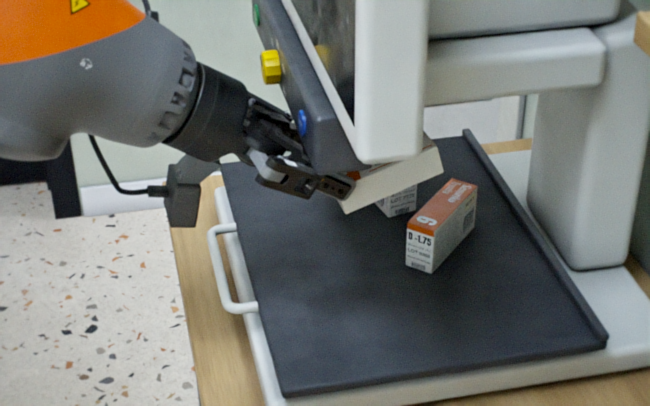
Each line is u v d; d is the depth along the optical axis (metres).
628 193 1.093
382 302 1.063
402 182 0.999
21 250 2.527
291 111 0.972
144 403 2.102
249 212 1.197
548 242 1.188
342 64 0.808
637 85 1.025
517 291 1.076
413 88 0.772
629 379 1.055
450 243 1.121
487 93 0.977
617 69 1.011
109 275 2.445
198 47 2.477
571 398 1.034
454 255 1.127
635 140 1.059
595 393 1.040
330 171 0.896
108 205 2.634
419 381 1.007
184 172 0.949
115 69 0.833
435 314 1.047
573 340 1.014
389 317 1.044
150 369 2.183
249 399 1.036
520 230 1.164
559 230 1.150
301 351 1.004
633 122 1.047
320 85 0.915
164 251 2.520
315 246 1.142
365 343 1.013
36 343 2.252
